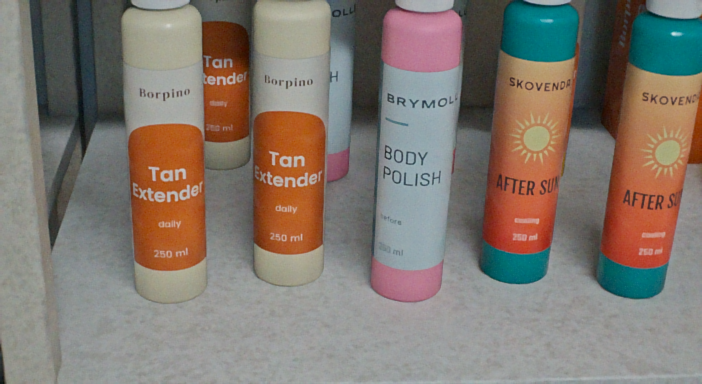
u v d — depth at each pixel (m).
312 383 0.613
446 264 0.738
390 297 0.693
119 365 0.620
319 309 0.682
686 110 0.650
